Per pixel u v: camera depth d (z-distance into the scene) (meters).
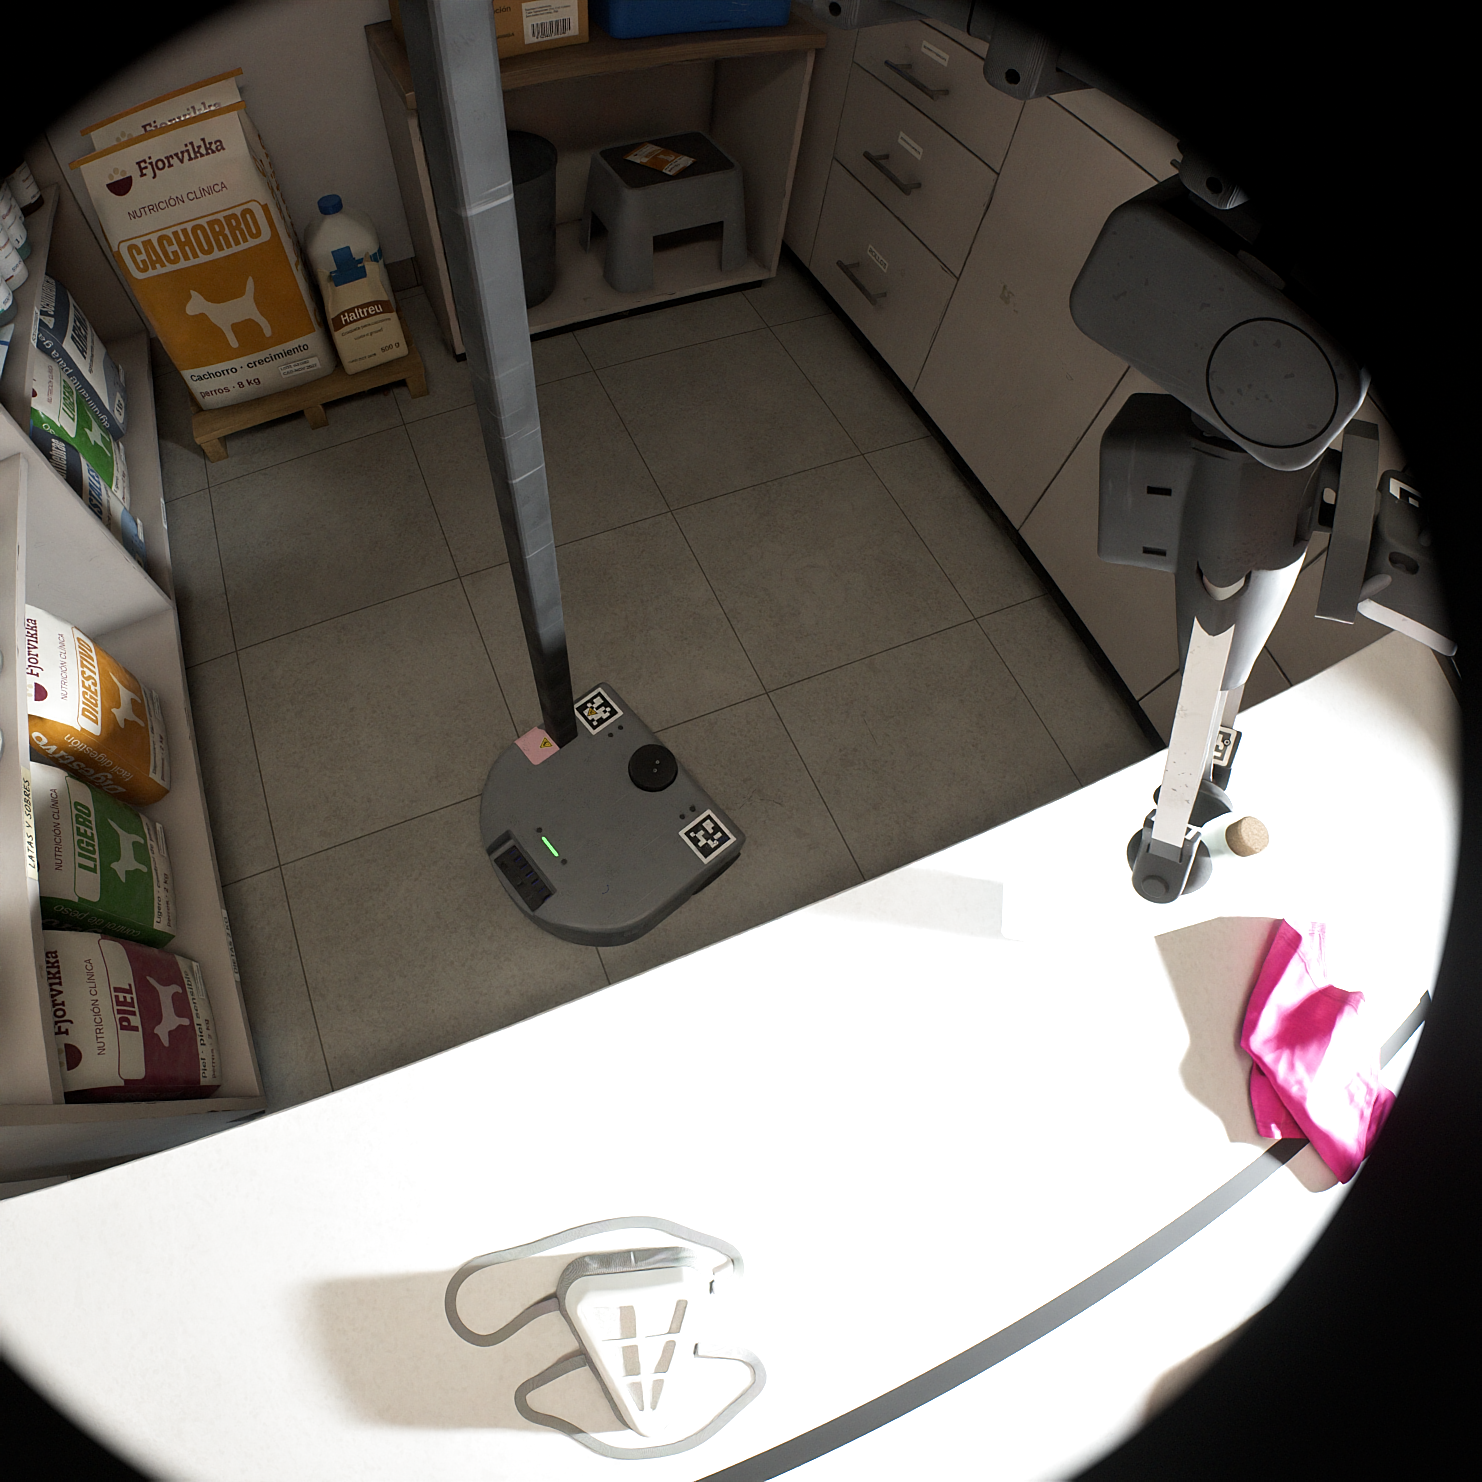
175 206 1.136
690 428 1.581
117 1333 0.383
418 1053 1.103
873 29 1.124
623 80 1.493
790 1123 0.433
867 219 1.390
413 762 1.286
